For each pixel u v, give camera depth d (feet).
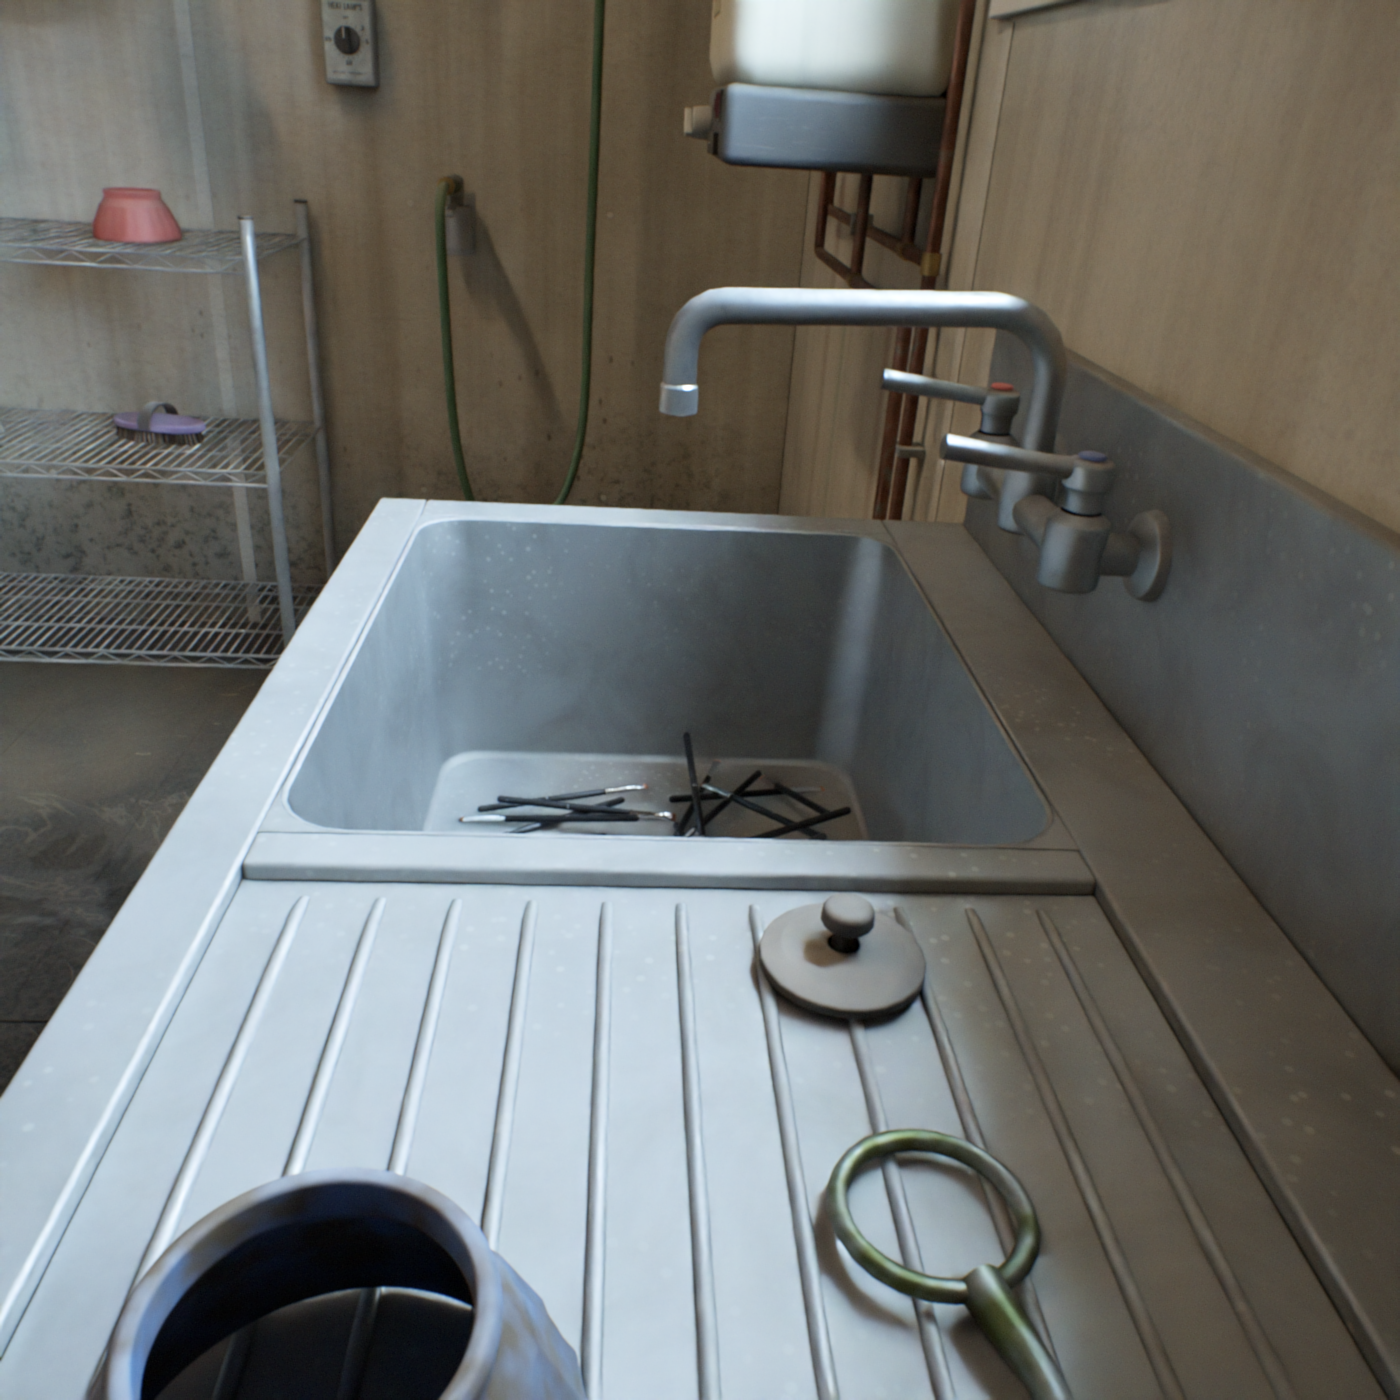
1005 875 2.057
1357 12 1.958
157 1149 1.463
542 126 7.633
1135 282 2.780
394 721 3.124
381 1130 1.511
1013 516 2.727
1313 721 1.899
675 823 3.601
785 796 3.827
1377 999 1.721
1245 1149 1.565
